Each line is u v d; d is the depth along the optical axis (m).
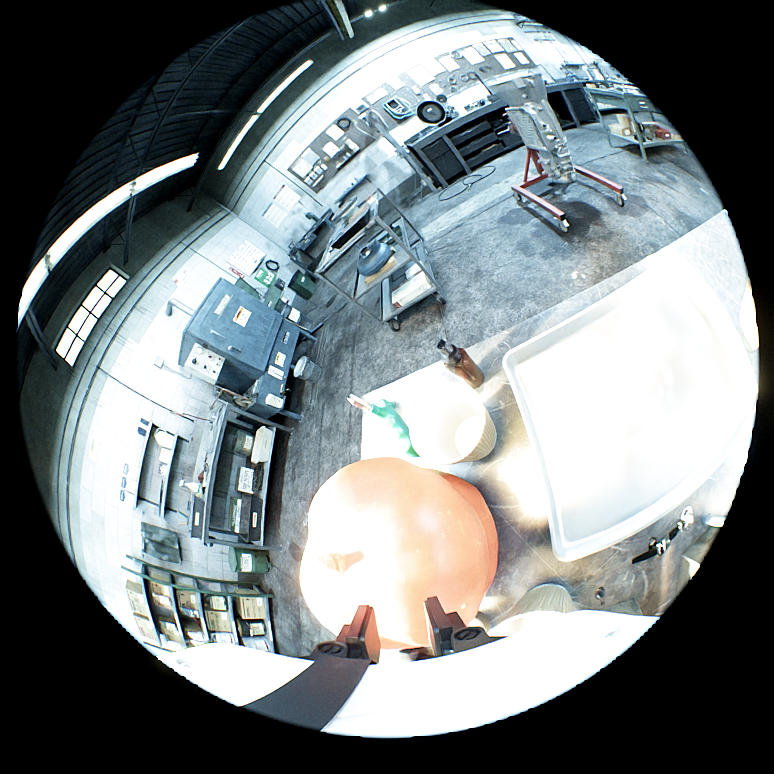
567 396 0.254
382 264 1.542
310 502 1.778
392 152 3.060
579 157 1.218
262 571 1.611
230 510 1.895
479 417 0.337
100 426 0.994
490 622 0.140
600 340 0.241
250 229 3.973
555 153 0.837
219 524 1.799
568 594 0.107
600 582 0.092
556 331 0.277
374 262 1.521
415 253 2.114
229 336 2.092
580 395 0.240
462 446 0.334
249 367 2.228
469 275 1.712
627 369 0.196
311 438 2.206
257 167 2.948
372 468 0.225
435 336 1.682
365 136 2.748
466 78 1.538
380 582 0.120
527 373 0.313
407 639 0.090
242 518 1.855
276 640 1.020
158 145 0.856
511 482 0.259
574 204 1.178
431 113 1.887
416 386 0.460
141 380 1.669
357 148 2.878
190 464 1.875
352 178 3.486
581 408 0.233
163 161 1.261
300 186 3.500
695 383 0.094
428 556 0.124
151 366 1.833
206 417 2.294
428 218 2.699
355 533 0.168
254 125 2.144
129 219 1.113
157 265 2.092
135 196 0.940
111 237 1.209
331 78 1.615
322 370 2.676
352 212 1.697
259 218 3.930
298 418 2.492
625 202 0.786
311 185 3.496
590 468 0.191
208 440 1.862
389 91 1.954
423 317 1.869
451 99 2.023
